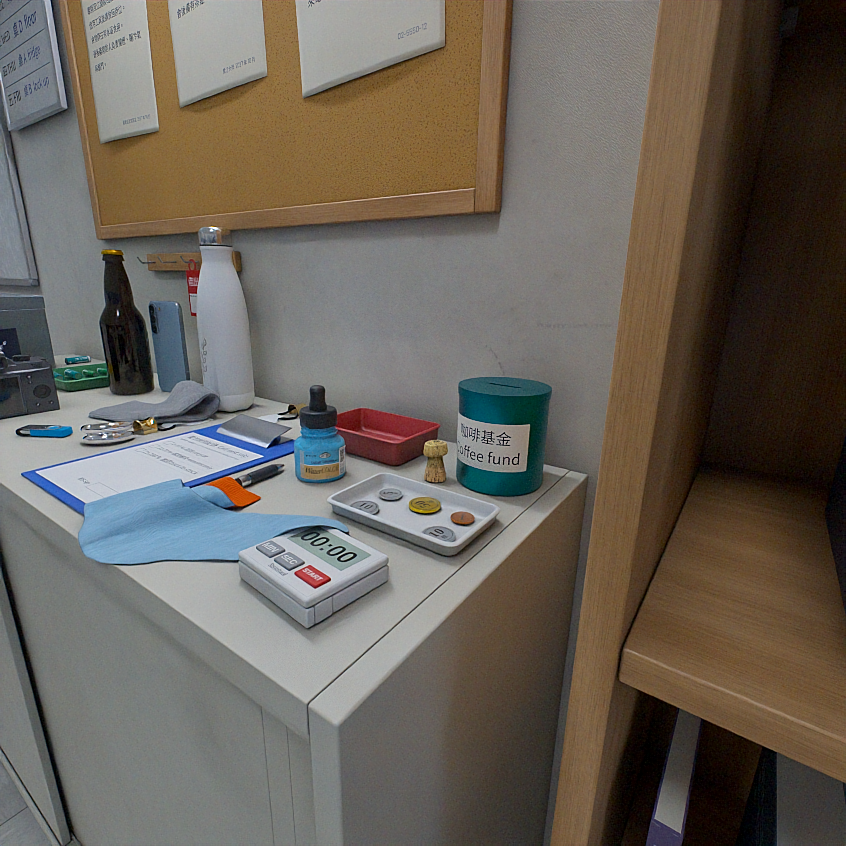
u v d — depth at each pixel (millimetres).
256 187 688
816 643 215
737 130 227
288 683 239
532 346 515
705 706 195
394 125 538
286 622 281
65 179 1040
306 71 591
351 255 630
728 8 153
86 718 562
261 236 722
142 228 876
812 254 365
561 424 515
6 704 759
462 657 319
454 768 343
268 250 719
